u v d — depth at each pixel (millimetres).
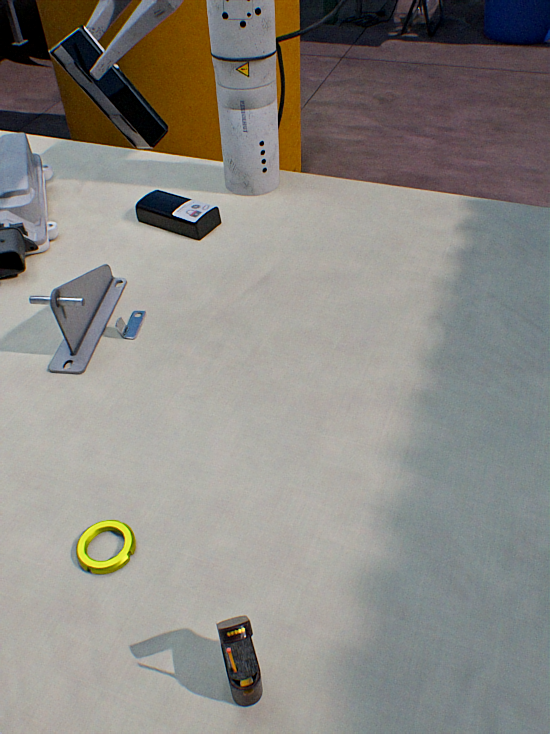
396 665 518
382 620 545
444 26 4325
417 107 3373
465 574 573
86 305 827
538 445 674
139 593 572
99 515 632
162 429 710
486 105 3358
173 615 556
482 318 826
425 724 486
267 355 791
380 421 707
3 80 3901
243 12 889
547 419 699
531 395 726
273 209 1044
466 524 609
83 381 770
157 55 2156
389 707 496
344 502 632
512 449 672
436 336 805
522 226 979
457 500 629
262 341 810
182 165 1169
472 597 557
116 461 680
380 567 581
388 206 1037
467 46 4022
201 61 2189
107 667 526
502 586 563
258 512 628
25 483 664
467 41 4090
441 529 606
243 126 998
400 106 3390
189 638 541
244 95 966
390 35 4233
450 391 735
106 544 609
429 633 536
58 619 557
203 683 514
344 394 738
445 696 500
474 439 683
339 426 704
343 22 4473
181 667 524
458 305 847
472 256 927
